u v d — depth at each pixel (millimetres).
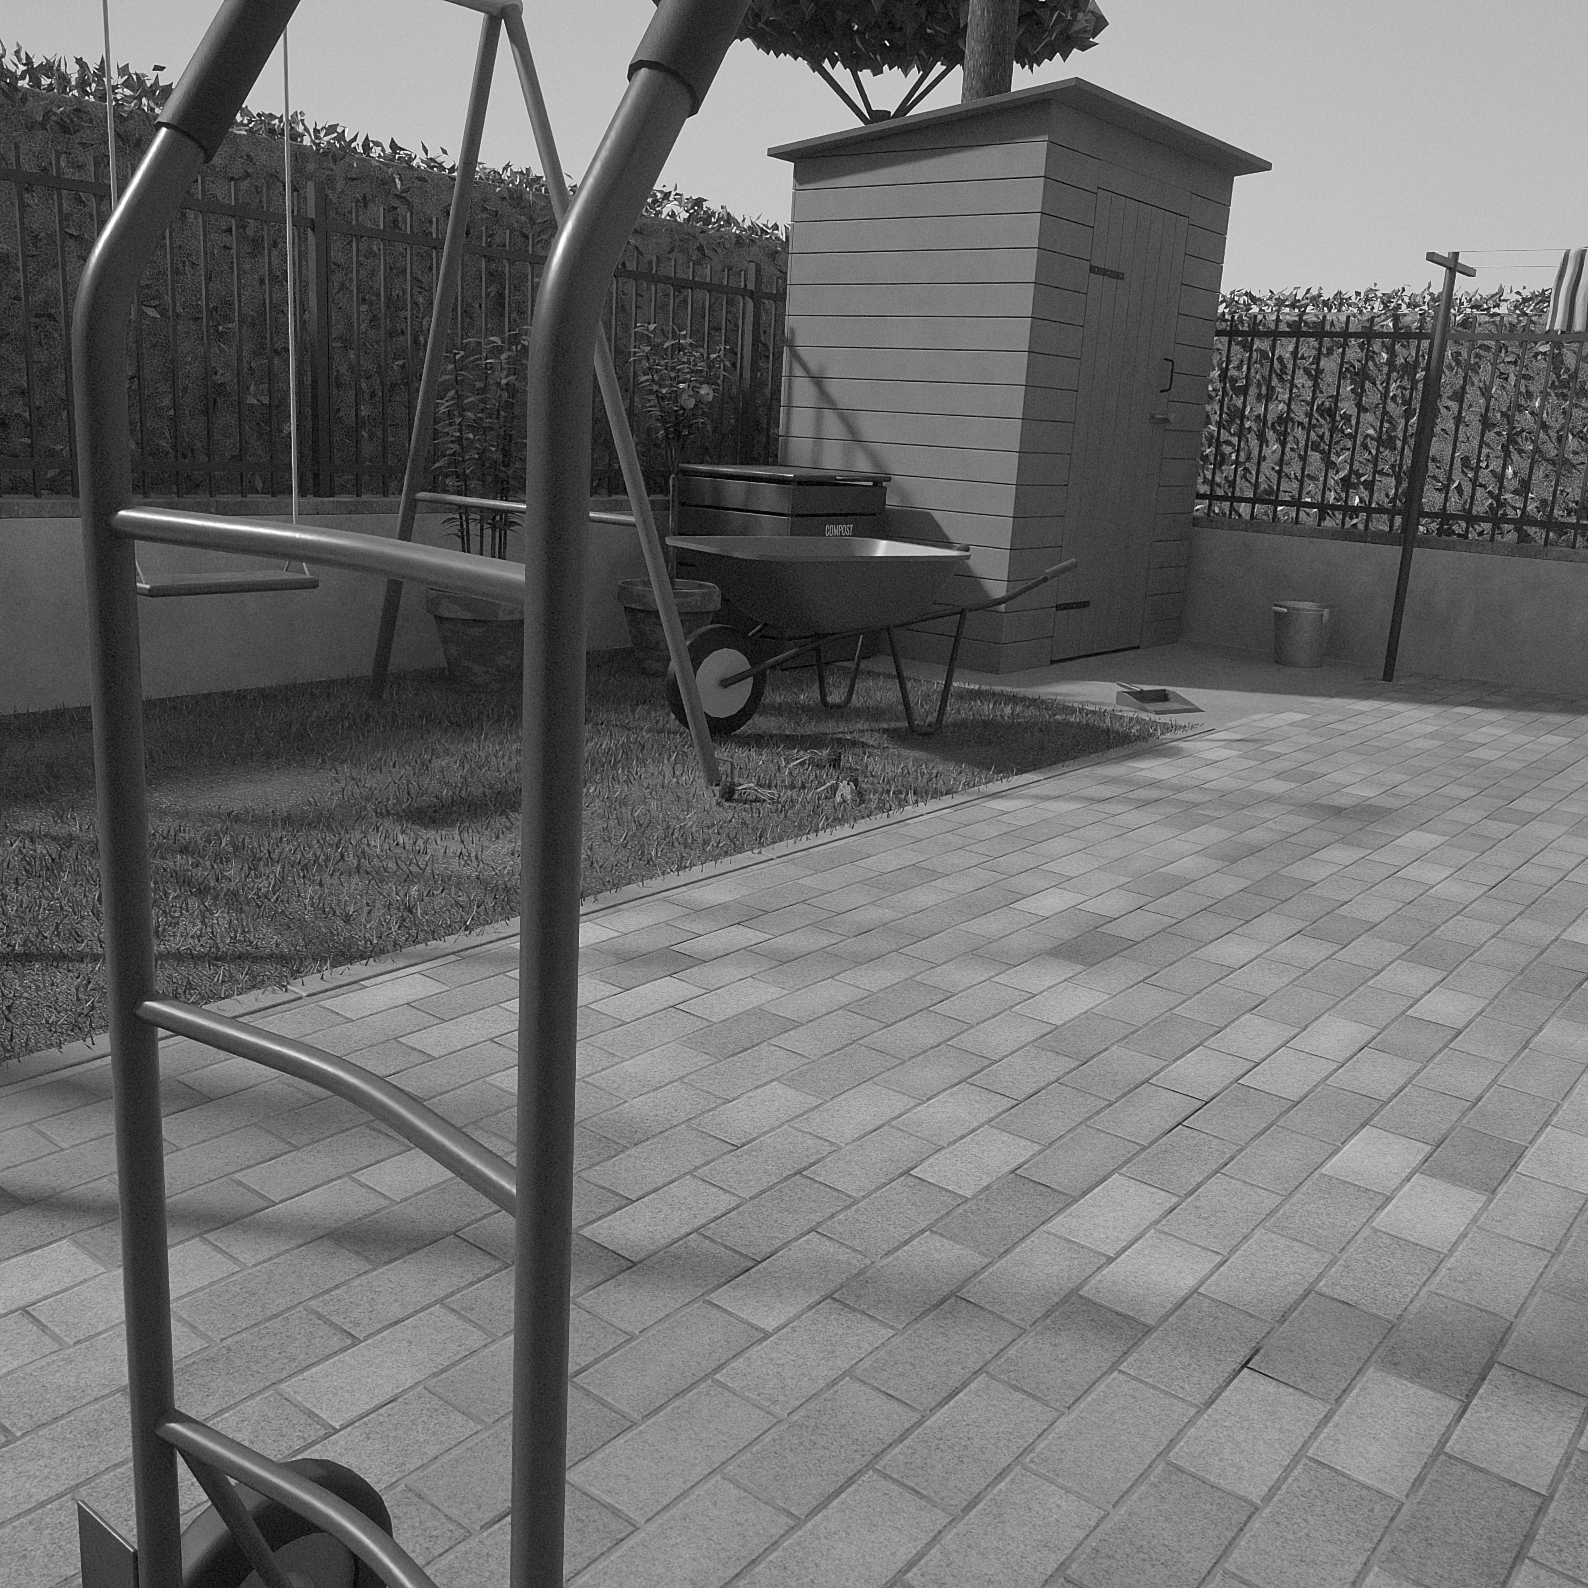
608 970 2631
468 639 4986
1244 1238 1867
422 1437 1421
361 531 5141
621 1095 2154
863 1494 1381
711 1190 1905
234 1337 1554
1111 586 6738
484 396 4842
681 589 5727
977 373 5955
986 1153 2046
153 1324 900
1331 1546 1351
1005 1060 2353
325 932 2735
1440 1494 1427
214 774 3801
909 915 3025
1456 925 3173
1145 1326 1669
